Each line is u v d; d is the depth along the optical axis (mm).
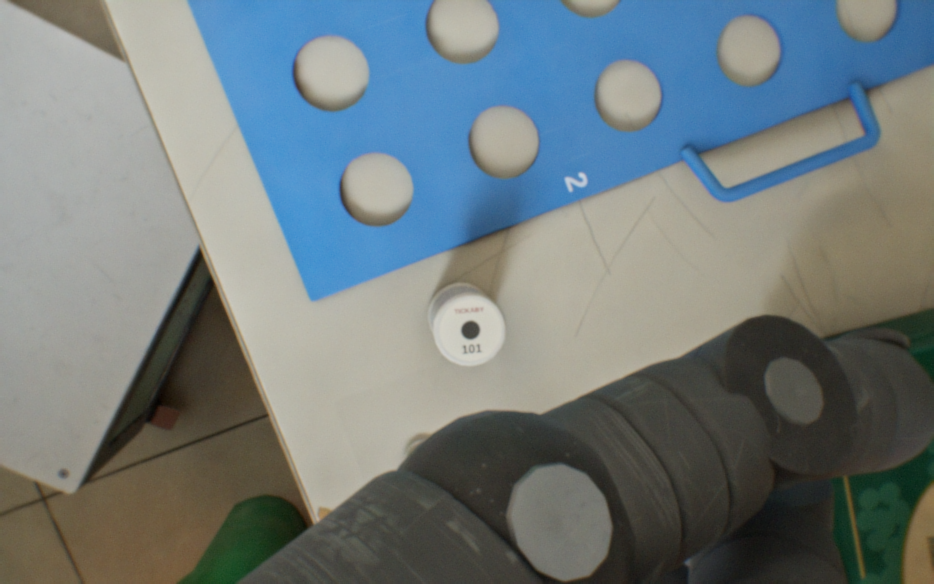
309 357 357
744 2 359
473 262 361
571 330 371
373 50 340
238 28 332
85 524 1161
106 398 851
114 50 1091
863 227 383
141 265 840
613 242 368
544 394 373
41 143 814
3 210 816
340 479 365
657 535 87
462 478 81
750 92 364
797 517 118
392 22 340
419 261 358
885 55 370
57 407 846
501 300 365
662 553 89
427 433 368
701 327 379
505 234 361
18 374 837
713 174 371
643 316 374
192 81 337
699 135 363
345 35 338
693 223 372
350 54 344
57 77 808
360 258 350
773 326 107
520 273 364
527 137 358
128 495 1164
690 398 97
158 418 1104
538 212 358
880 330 124
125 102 819
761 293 381
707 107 362
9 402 839
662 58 357
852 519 332
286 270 351
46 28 802
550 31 349
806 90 367
